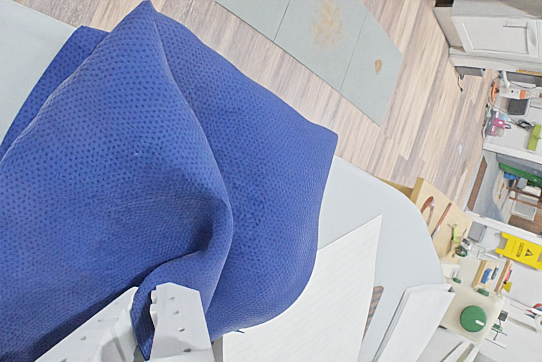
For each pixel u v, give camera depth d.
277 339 0.218
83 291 0.115
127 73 0.090
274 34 1.239
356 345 0.325
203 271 0.115
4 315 0.090
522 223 8.483
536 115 3.462
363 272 0.281
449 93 2.620
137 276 0.130
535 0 1.552
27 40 0.084
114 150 0.095
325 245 0.229
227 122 0.125
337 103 1.625
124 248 0.121
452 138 2.957
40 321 0.103
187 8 0.983
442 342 1.210
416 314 0.456
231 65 0.125
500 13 1.703
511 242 3.414
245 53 1.186
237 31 1.133
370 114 1.845
